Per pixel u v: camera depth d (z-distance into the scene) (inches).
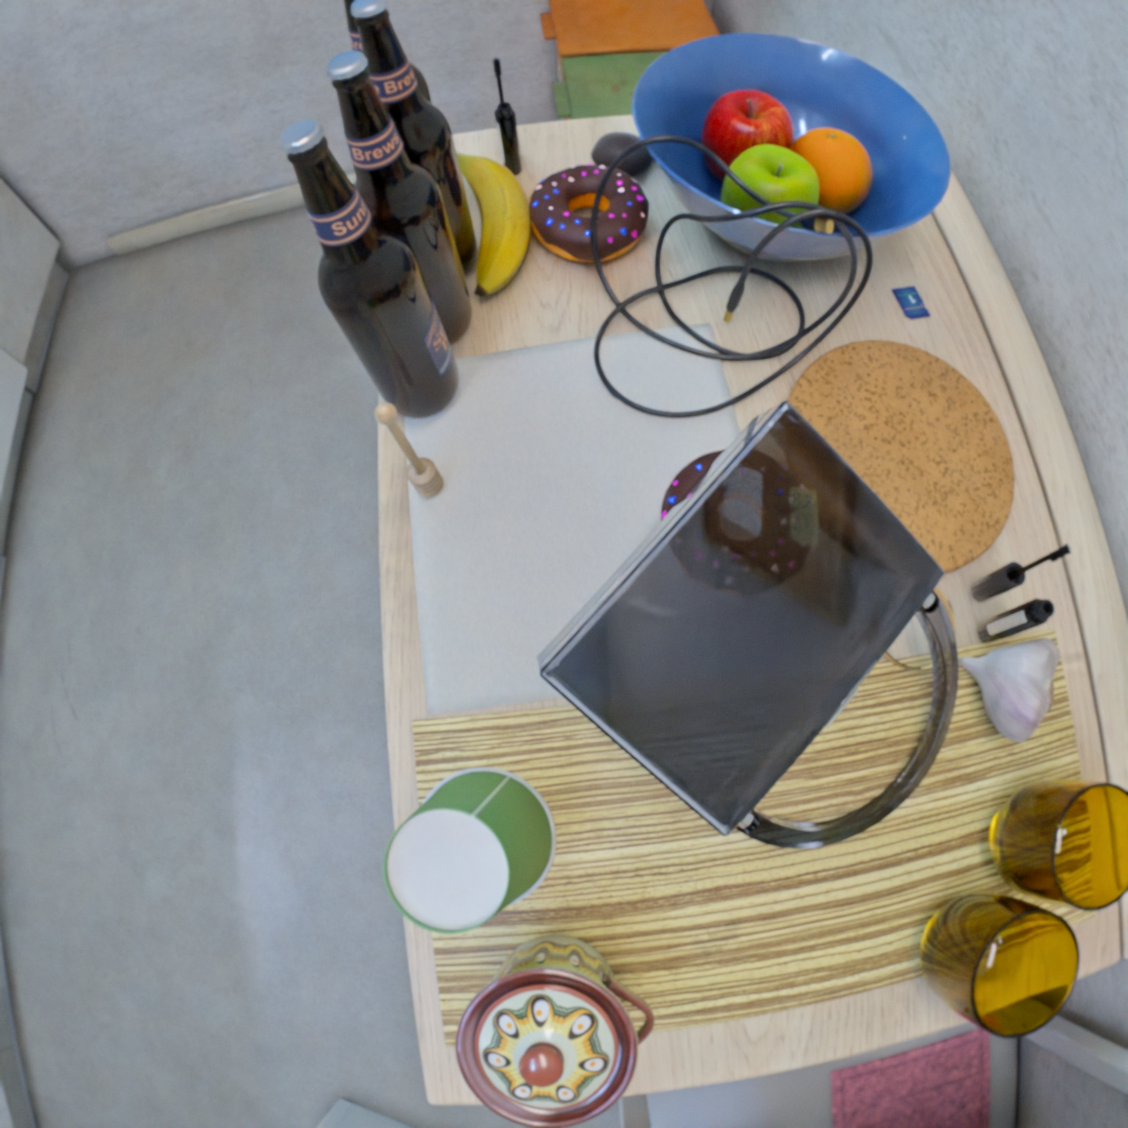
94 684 46.67
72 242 57.04
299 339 54.98
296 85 46.91
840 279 19.72
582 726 16.10
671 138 16.13
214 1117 36.26
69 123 43.58
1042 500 17.24
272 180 56.57
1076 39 12.90
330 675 46.29
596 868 15.07
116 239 57.93
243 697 46.02
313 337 54.94
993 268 19.78
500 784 14.57
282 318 55.81
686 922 14.57
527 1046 10.37
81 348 56.80
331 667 46.46
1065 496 17.24
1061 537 16.91
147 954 40.26
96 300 58.60
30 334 52.00
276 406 53.07
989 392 18.34
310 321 55.49
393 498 18.17
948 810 14.93
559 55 43.23
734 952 14.27
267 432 52.37
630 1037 10.65
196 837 43.01
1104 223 14.47
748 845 15.04
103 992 39.19
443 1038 13.96
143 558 49.65
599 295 19.83
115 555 49.87
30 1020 38.07
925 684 15.92
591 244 18.84
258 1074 37.53
